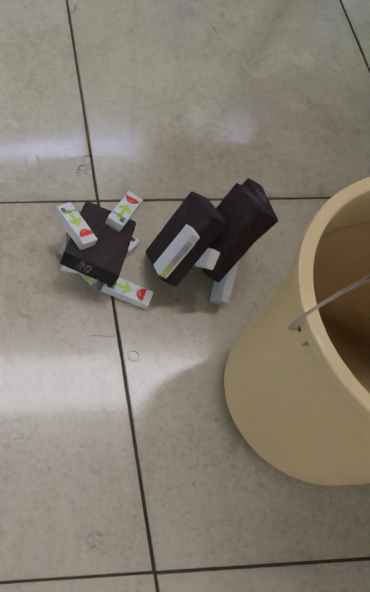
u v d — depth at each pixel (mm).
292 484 691
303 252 506
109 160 867
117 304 772
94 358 740
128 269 794
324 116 928
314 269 659
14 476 676
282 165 883
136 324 762
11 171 848
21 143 870
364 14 1030
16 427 699
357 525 677
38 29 966
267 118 919
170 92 928
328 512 681
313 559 659
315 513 680
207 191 855
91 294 776
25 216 818
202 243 709
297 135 908
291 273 556
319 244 594
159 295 781
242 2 1023
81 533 655
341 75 966
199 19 999
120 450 695
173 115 909
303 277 496
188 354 750
